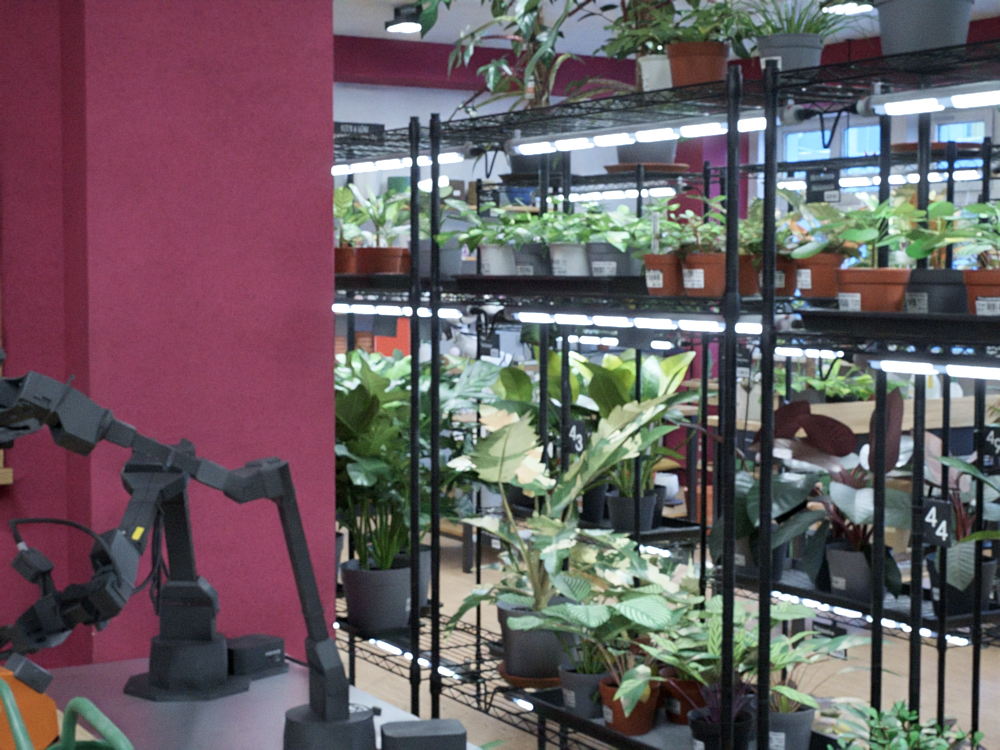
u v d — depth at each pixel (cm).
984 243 235.2
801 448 436.6
